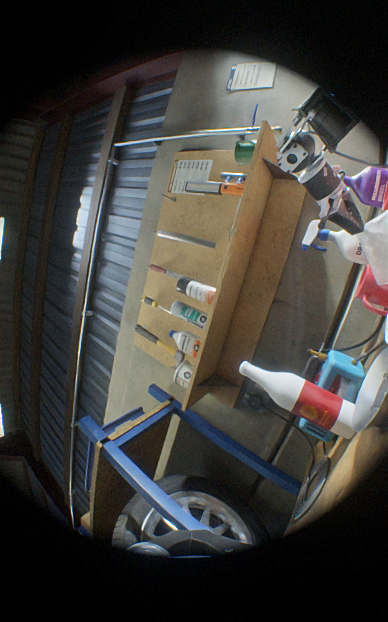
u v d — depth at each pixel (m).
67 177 1.983
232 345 0.865
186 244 0.967
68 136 1.960
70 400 1.980
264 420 0.822
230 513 0.758
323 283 0.690
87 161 1.819
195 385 0.788
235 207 0.829
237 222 0.644
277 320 0.782
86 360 1.898
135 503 0.712
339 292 0.664
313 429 0.519
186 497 0.795
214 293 0.770
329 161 0.649
